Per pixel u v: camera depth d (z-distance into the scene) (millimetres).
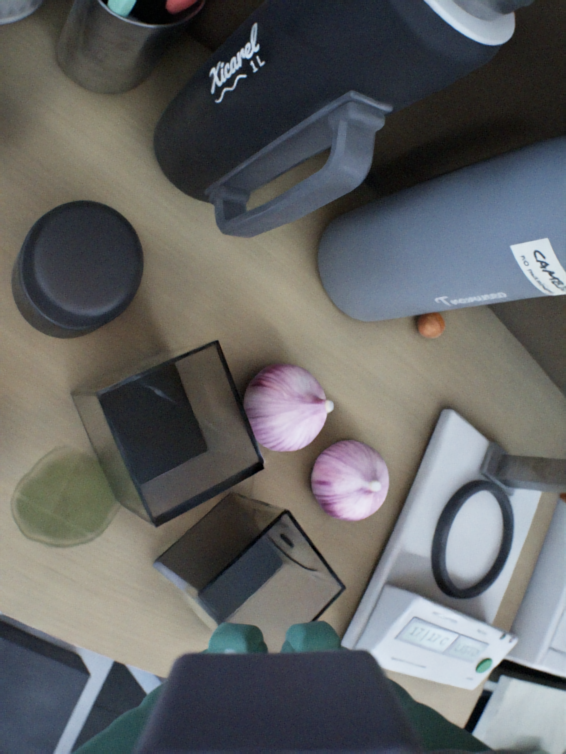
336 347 458
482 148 380
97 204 291
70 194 345
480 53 203
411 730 53
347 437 462
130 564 360
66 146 342
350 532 461
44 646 939
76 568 339
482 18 192
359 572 465
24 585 318
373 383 478
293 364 436
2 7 288
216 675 70
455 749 93
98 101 353
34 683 868
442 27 187
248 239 418
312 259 449
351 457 419
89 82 335
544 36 266
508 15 207
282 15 224
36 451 330
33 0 303
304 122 267
